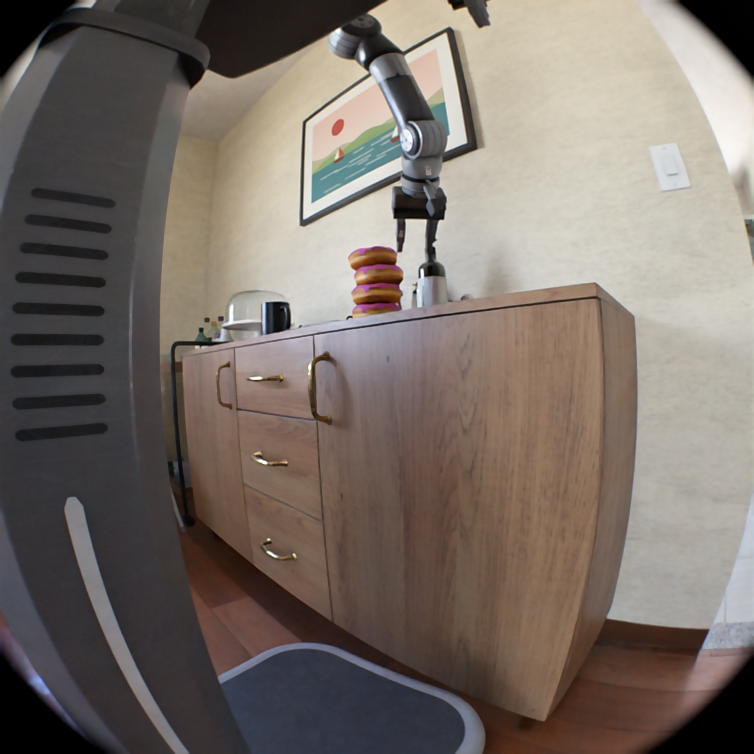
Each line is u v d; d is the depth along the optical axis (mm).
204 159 2279
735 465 523
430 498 577
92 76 95
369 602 686
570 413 424
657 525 643
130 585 115
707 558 540
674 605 575
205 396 1252
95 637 95
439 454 565
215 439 1200
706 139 505
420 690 418
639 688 462
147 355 144
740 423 522
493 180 918
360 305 757
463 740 305
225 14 342
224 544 1411
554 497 436
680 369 625
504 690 459
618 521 559
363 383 678
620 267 709
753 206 2199
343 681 443
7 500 80
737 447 523
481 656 498
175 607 134
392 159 1147
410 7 1060
